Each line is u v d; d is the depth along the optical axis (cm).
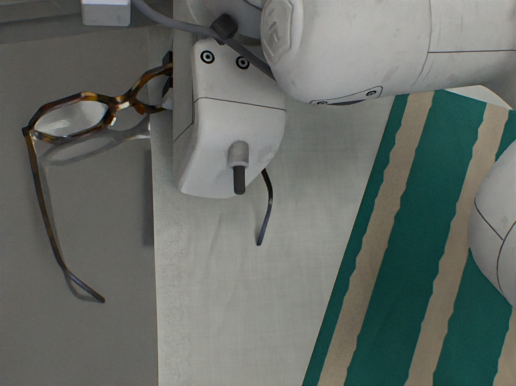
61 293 77.1
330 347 75.3
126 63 83.4
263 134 68.3
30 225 78.9
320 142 80.9
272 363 75.2
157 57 83.5
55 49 83.9
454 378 74.6
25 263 77.9
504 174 46.4
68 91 82.6
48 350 75.7
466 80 59.7
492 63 59.1
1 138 81.3
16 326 76.3
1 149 81.0
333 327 75.8
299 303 76.4
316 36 54.4
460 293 76.7
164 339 75.8
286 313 76.3
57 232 78.7
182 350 75.6
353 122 81.5
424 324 76.0
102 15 63.8
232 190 71.9
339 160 80.5
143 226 78.8
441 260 77.5
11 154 80.8
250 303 76.7
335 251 78.0
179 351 75.5
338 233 78.5
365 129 81.3
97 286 77.3
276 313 76.4
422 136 80.9
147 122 81.7
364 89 56.6
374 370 74.9
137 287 77.2
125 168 80.4
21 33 84.4
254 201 79.4
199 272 77.5
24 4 82.6
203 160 68.6
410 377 74.7
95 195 79.7
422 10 55.7
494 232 46.5
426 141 80.8
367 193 79.4
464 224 78.5
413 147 80.7
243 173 67.5
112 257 78.0
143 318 76.4
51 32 84.4
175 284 77.1
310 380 74.3
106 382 74.9
